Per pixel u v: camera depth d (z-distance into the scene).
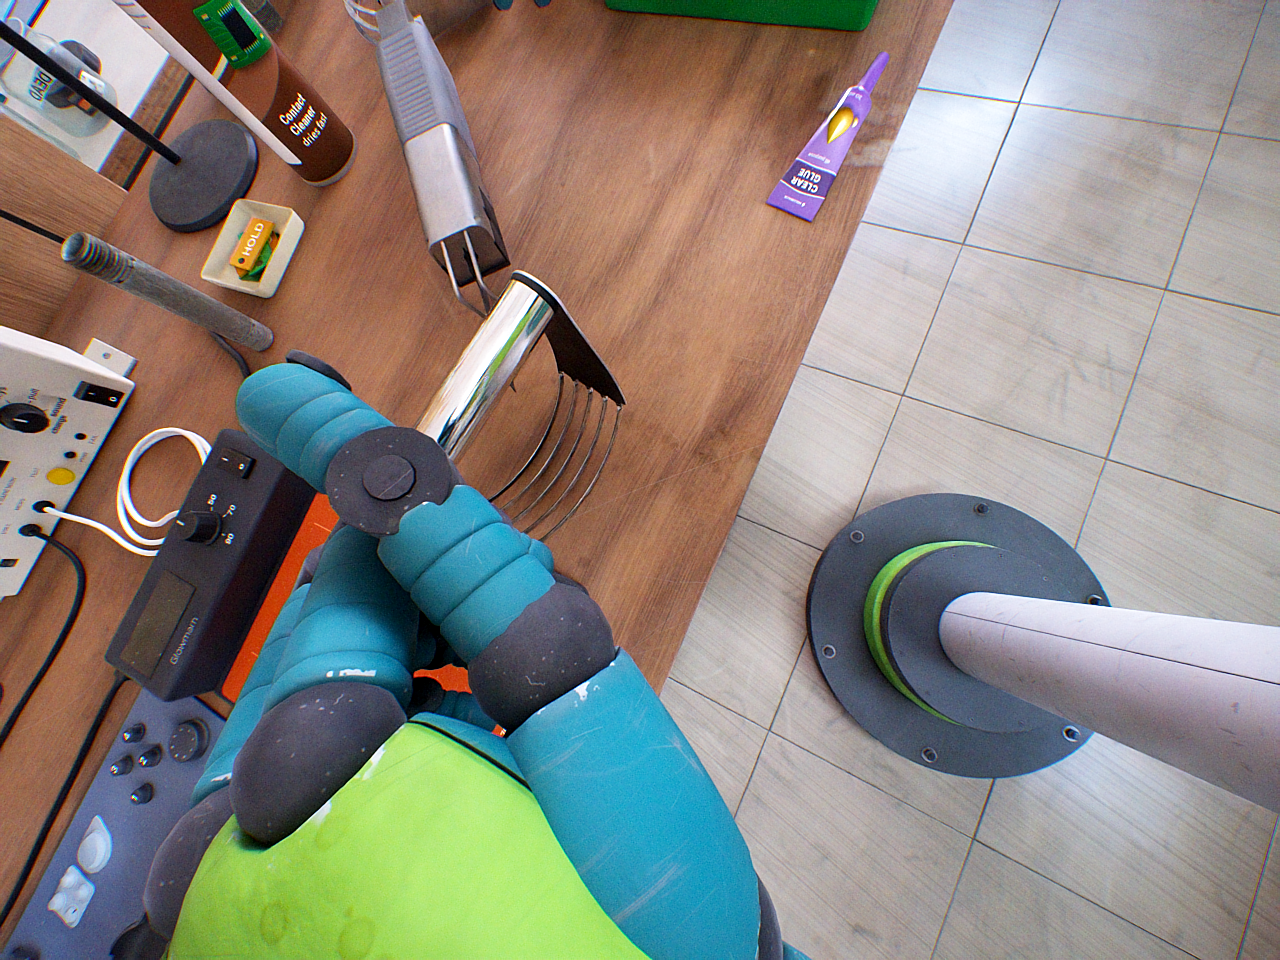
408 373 0.299
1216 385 0.842
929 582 0.753
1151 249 0.905
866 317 0.994
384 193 0.333
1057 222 0.950
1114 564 0.823
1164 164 0.929
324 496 0.283
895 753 0.837
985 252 0.969
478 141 0.324
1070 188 0.958
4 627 0.329
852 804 0.836
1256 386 0.829
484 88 0.332
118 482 0.333
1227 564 0.790
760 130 0.280
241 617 0.274
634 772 0.051
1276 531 0.785
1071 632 0.483
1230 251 0.877
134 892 0.267
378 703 0.052
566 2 0.331
